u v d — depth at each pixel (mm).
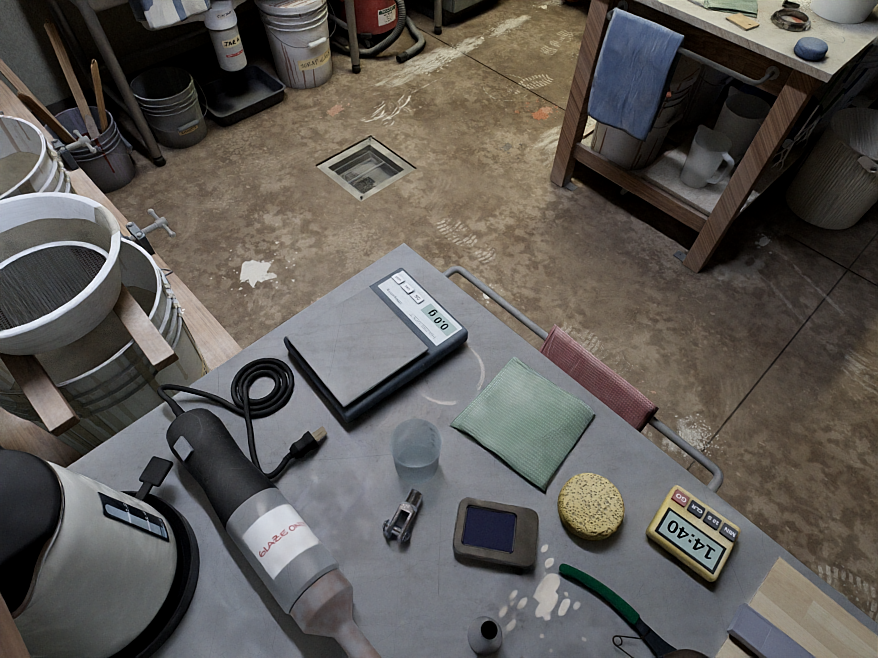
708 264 2007
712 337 1821
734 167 1987
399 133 2411
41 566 389
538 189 2221
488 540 592
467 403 704
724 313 1880
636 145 2057
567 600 574
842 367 1765
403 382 699
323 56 2518
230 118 2385
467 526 600
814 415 1664
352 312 733
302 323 770
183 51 2560
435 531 612
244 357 736
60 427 693
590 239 2067
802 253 2049
